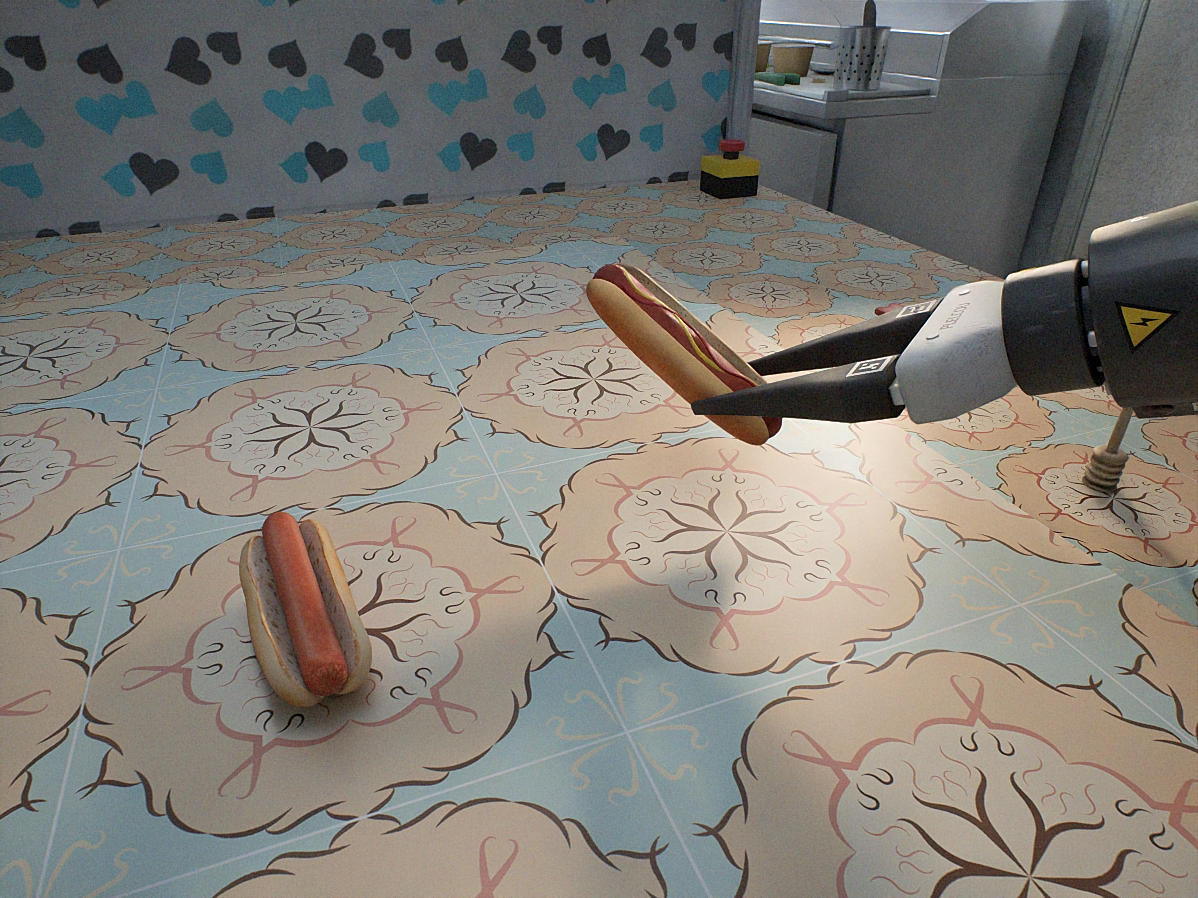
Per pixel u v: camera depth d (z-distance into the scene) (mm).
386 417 601
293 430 584
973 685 370
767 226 1082
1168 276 299
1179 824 308
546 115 1203
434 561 450
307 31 1040
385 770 330
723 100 1294
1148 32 1912
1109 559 453
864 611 414
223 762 334
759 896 284
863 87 1876
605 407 615
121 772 330
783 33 2438
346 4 1041
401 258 958
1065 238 2183
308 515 490
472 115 1164
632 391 639
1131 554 457
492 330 753
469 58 1126
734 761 334
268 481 524
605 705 360
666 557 453
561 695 365
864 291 851
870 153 1925
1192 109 2167
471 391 640
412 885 288
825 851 299
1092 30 2015
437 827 308
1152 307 302
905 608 416
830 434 577
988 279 885
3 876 291
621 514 490
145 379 661
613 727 349
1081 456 552
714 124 1309
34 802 318
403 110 1127
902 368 352
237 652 389
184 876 291
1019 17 1895
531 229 1071
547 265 928
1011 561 449
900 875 291
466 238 1034
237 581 436
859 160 1923
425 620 408
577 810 314
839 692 366
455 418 600
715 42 1244
